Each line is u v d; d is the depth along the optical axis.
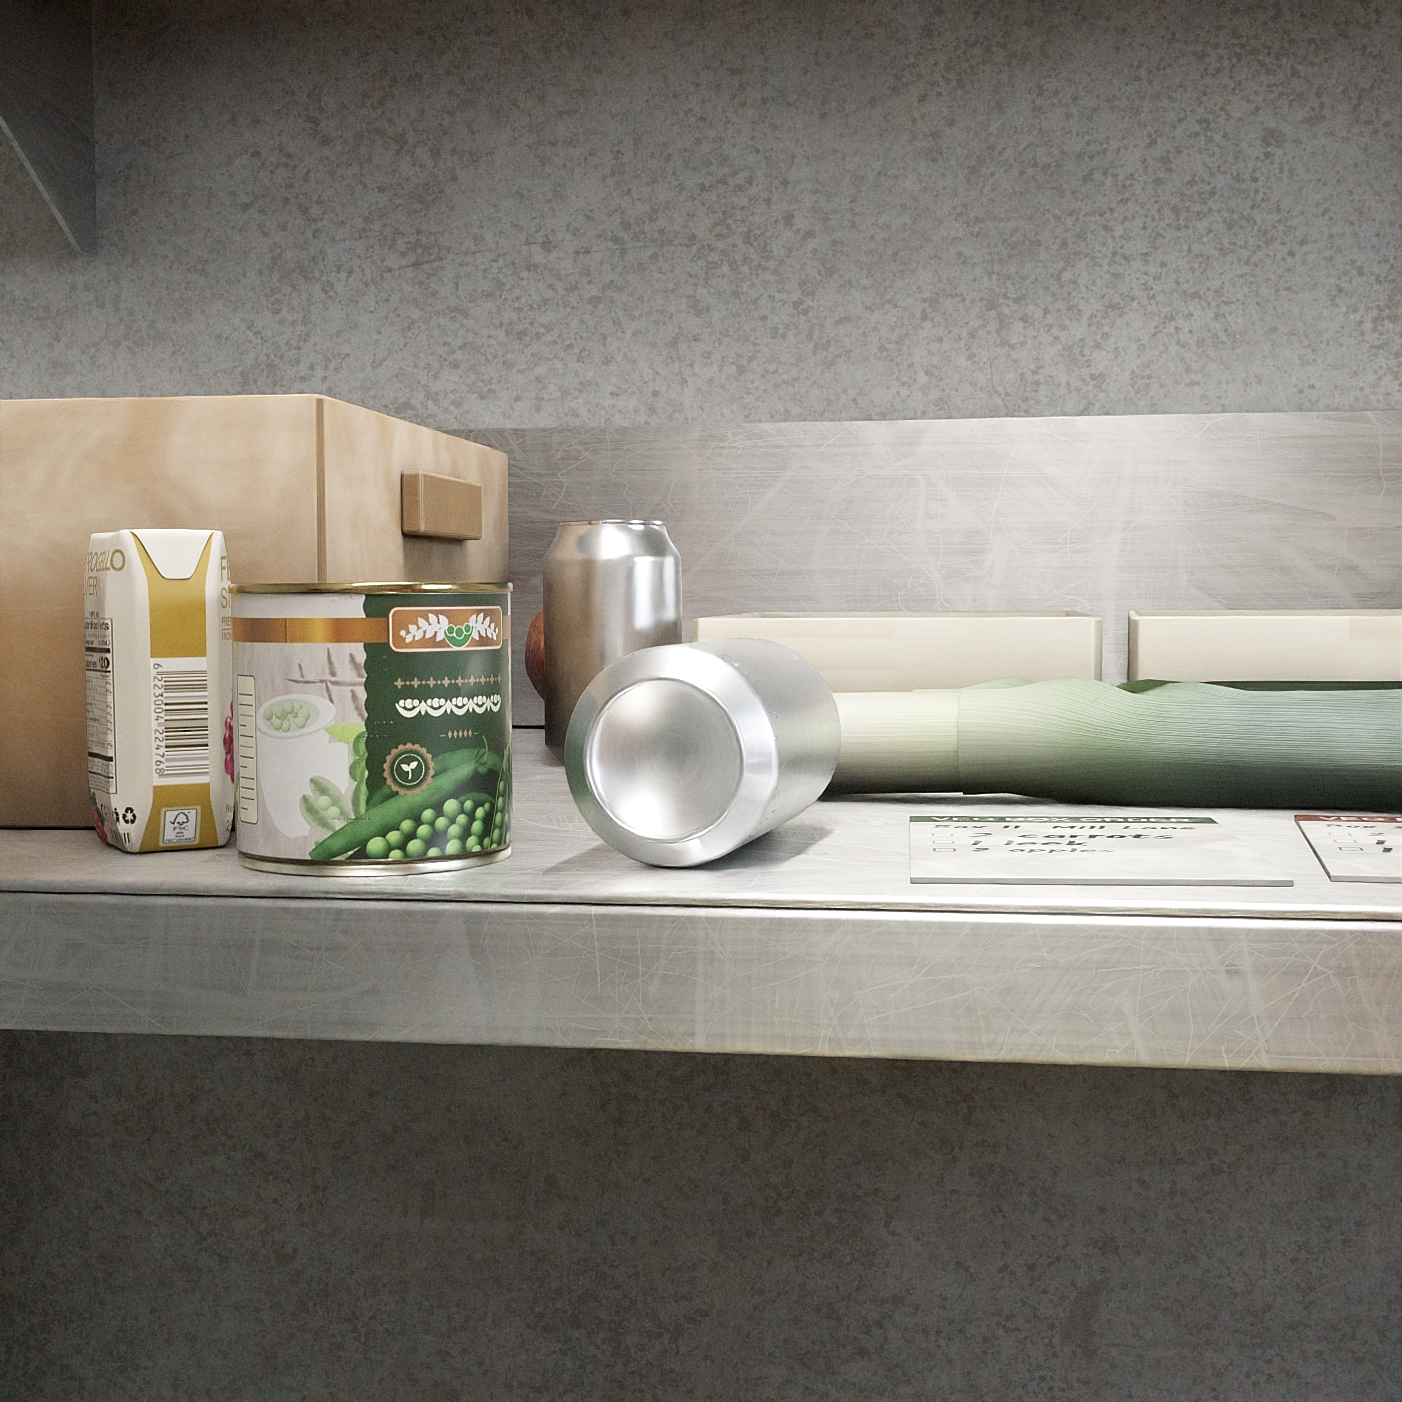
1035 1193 1.150
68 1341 1.259
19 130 1.120
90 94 1.203
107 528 0.679
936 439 1.132
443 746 0.576
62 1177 1.253
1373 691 0.716
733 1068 1.176
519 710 1.182
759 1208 1.178
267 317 1.198
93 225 1.207
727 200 1.148
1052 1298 1.152
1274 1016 0.514
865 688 0.862
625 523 0.914
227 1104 1.231
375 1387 1.226
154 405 0.675
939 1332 1.164
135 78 1.204
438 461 0.822
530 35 1.162
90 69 1.203
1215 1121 1.131
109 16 1.204
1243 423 1.103
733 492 1.153
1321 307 1.096
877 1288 1.169
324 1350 1.230
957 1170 1.157
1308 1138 1.123
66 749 0.685
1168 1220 1.138
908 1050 0.530
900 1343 1.169
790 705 0.602
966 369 1.130
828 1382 1.177
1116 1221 1.143
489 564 0.914
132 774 0.618
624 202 1.158
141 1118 1.242
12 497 0.682
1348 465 1.095
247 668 0.580
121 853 0.625
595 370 1.166
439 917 0.550
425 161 1.177
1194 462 1.108
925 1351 1.166
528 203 1.168
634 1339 1.196
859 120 1.133
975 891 0.536
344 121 1.183
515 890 0.547
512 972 0.548
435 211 1.177
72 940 0.569
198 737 0.626
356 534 0.707
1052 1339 1.153
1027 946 0.523
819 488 1.144
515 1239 1.205
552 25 1.159
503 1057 1.200
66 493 0.680
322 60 1.184
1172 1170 1.136
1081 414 1.121
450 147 1.174
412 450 0.781
